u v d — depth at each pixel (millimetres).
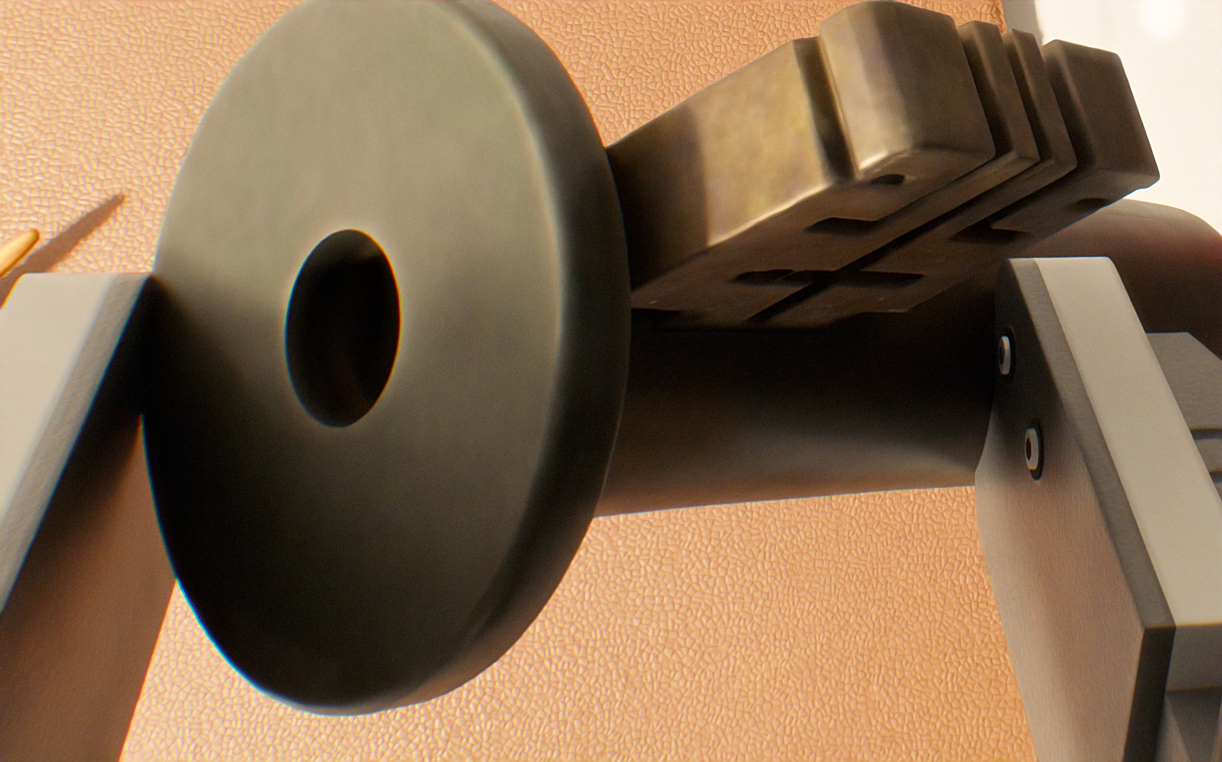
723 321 100
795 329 107
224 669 225
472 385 88
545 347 85
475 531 86
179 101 233
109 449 98
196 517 100
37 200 228
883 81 86
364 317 101
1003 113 92
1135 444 101
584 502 86
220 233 102
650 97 243
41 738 87
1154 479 99
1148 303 138
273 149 100
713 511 238
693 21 246
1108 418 103
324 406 96
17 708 83
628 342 87
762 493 112
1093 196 101
